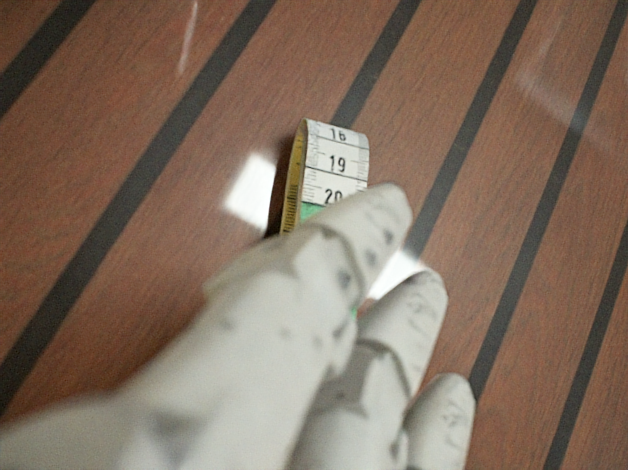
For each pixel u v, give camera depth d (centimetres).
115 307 14.0
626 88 22.0
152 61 15.2
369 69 17.7
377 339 7.9
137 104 14.9
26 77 14.0
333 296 6.4
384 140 17.5
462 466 8.9
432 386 10.1
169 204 14.9
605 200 20.7
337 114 17.1
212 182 15.4
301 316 5.1
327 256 6.5
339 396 6.6
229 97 15.9
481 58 19.5
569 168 20.2
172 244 14.7
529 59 20.3
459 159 18.5
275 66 16.5
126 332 14.0
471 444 17.2
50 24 14.4
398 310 8.8
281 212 16.0
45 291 13.5
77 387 13.4
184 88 15.4
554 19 21.1
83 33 14.7
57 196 13.9
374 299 16.7
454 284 17.7
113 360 13.8
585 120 20.9
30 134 13.8
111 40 14.9
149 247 14.5
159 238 14.6
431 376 17.0
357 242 7.2
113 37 14.9
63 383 13.3
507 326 18.3
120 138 14.6
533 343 18.6
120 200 14.4
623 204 21.0
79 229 14.0
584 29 21.6
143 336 14.2
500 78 19.6
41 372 13.2
